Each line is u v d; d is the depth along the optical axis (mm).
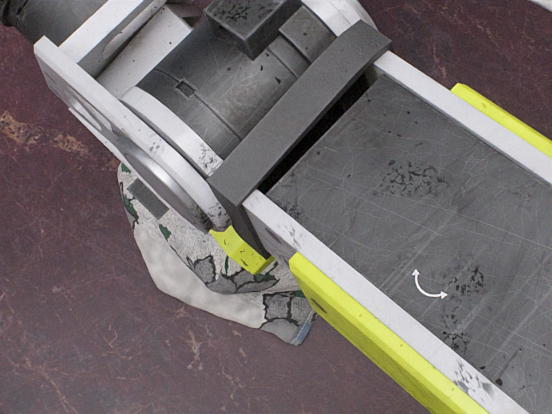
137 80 345
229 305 652
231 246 334
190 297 651
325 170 254
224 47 267
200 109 261
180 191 267
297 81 259
